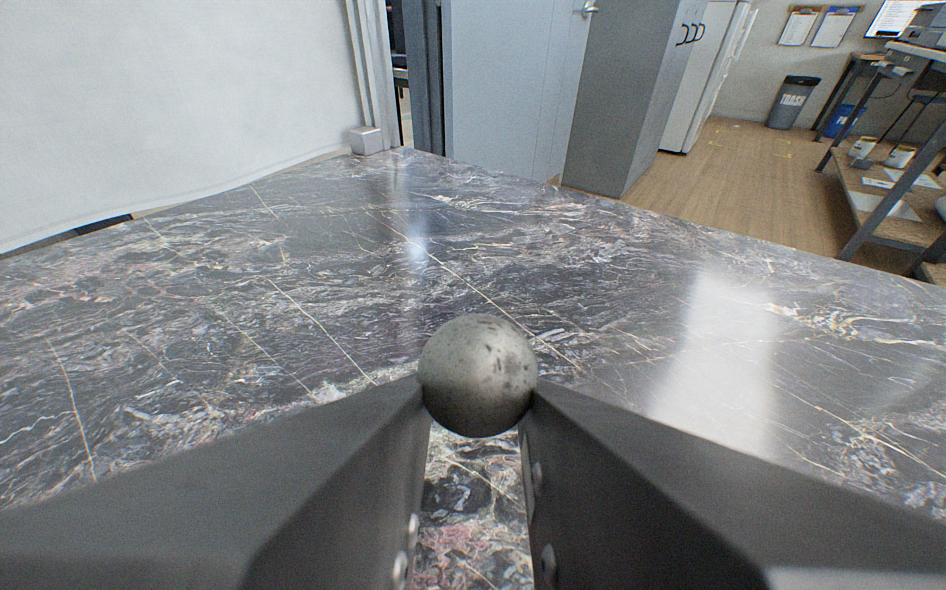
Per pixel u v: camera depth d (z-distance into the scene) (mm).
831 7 3478
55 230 362
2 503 168
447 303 290
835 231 2054
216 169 440
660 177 2689
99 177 374
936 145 1408
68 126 343
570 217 417
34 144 332
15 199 332
